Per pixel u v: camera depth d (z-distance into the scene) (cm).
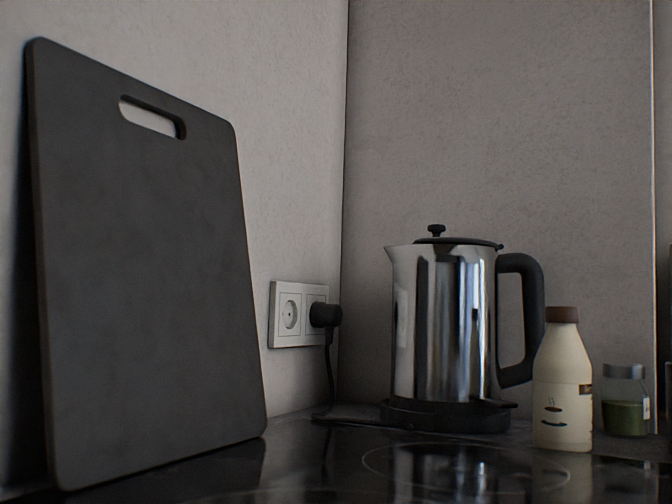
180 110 65.3
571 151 86.0
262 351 80.3
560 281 85.1
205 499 44.9
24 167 50.4
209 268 64.5
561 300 84.9
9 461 48.9
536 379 68.3
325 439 66.6
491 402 72.0
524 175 88.6
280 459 57.3
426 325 76.2
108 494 45.4
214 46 72.3
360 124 100.8
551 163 87.1
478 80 92.8
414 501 46.0
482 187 91.1
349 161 101.1
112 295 52.2
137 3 61.6
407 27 98.7
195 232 63.6
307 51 91.5
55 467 44.6
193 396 58.6
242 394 65.3
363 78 101.3
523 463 58.7
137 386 52.8
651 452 67.2
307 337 88.5
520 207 88.4
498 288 79.5
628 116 83.2
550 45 88.6
